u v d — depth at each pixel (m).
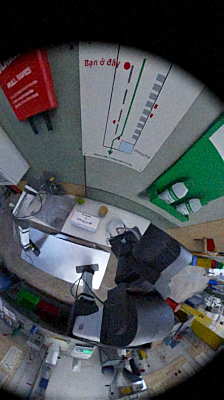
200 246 0.436
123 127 0.097
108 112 0.067
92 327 0.058
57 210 0.619
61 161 0.303
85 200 0.647
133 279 0.075
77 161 0.291
